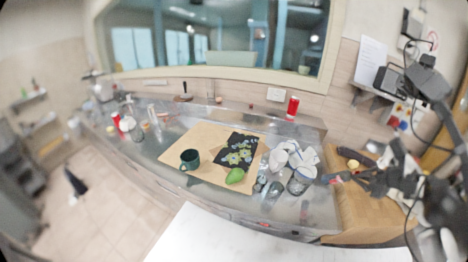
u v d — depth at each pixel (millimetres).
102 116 932
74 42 966
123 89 1343
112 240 649
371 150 654
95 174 1201
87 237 551
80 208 748
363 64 482
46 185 689
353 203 325
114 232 719
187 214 331
